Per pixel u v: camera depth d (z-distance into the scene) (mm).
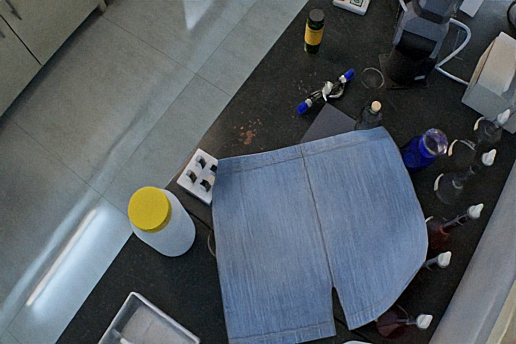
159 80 1816
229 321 695
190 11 1925
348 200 748
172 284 717
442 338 634
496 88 736
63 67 1852
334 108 805
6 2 1416
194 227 737
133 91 1803
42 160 1717
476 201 750
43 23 1628
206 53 1852
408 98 814
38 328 1512
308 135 789
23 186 1684
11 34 1515
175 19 1913
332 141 781
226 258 722
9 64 1586
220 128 800
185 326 695
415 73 789
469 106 807
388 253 718
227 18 1907
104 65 1848
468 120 799
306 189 755
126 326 692
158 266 726
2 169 1709
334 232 732
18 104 1801
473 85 761
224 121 805
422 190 758
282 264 717
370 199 747
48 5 1598
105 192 1670
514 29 865
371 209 742
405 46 720
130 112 1773
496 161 772
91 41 1890
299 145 780
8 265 1585
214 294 711
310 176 762
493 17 874
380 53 846
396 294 644
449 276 711
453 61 839
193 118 1758
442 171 768
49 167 1707
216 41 1870
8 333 1506
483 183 760
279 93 820
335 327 691
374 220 738
